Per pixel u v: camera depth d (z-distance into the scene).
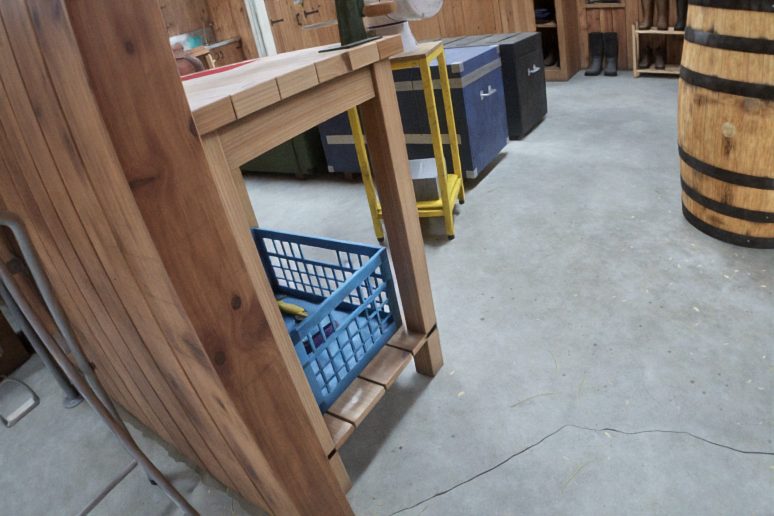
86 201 0.621
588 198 2.054
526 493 0.961
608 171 2.261
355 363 1.144
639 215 1.848
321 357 1.228
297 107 0.768
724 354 1.142
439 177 1.827
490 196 2.246
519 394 1.209
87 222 0.664
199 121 0.589
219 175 0.654
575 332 1.360
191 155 0.549
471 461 1.065
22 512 1.078
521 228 1.936
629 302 1.417
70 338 0.739
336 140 2.637
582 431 1.065
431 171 1.963
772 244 1.456
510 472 1.017
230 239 0.621
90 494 1.127
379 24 1.652
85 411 1.438
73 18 0.393
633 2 3.799
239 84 0.701
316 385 1.029
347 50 0.806
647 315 1.348
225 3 6.468
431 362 1.296
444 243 1.949
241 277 0.647
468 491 0.998
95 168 0.541
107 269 0.717
